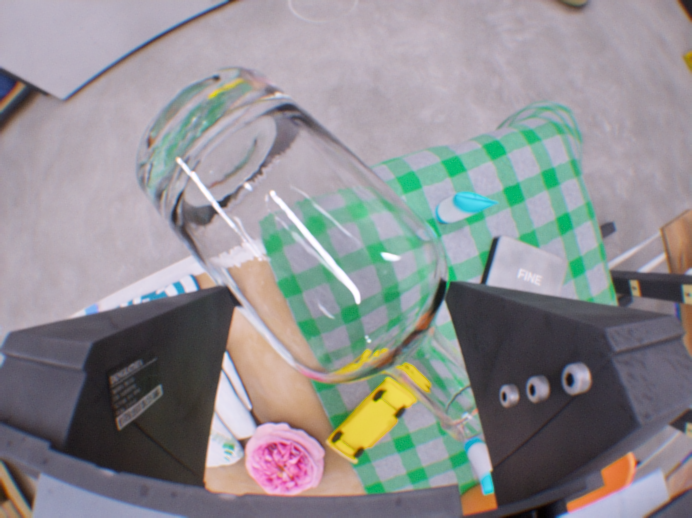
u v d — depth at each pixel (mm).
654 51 1102
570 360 60
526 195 376
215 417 359
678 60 1100
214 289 120
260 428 372
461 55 1114
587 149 1116
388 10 1112
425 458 385
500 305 94
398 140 1120
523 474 72
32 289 1136
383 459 387
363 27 1114
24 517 958
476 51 1113
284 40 1116
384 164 408
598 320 56
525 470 71
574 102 1113
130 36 993
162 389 70
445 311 382
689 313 555
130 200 1128
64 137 1125
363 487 387
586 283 381
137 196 1127
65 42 802
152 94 1121
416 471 386
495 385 94
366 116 1119
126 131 1124
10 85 922
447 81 1116
